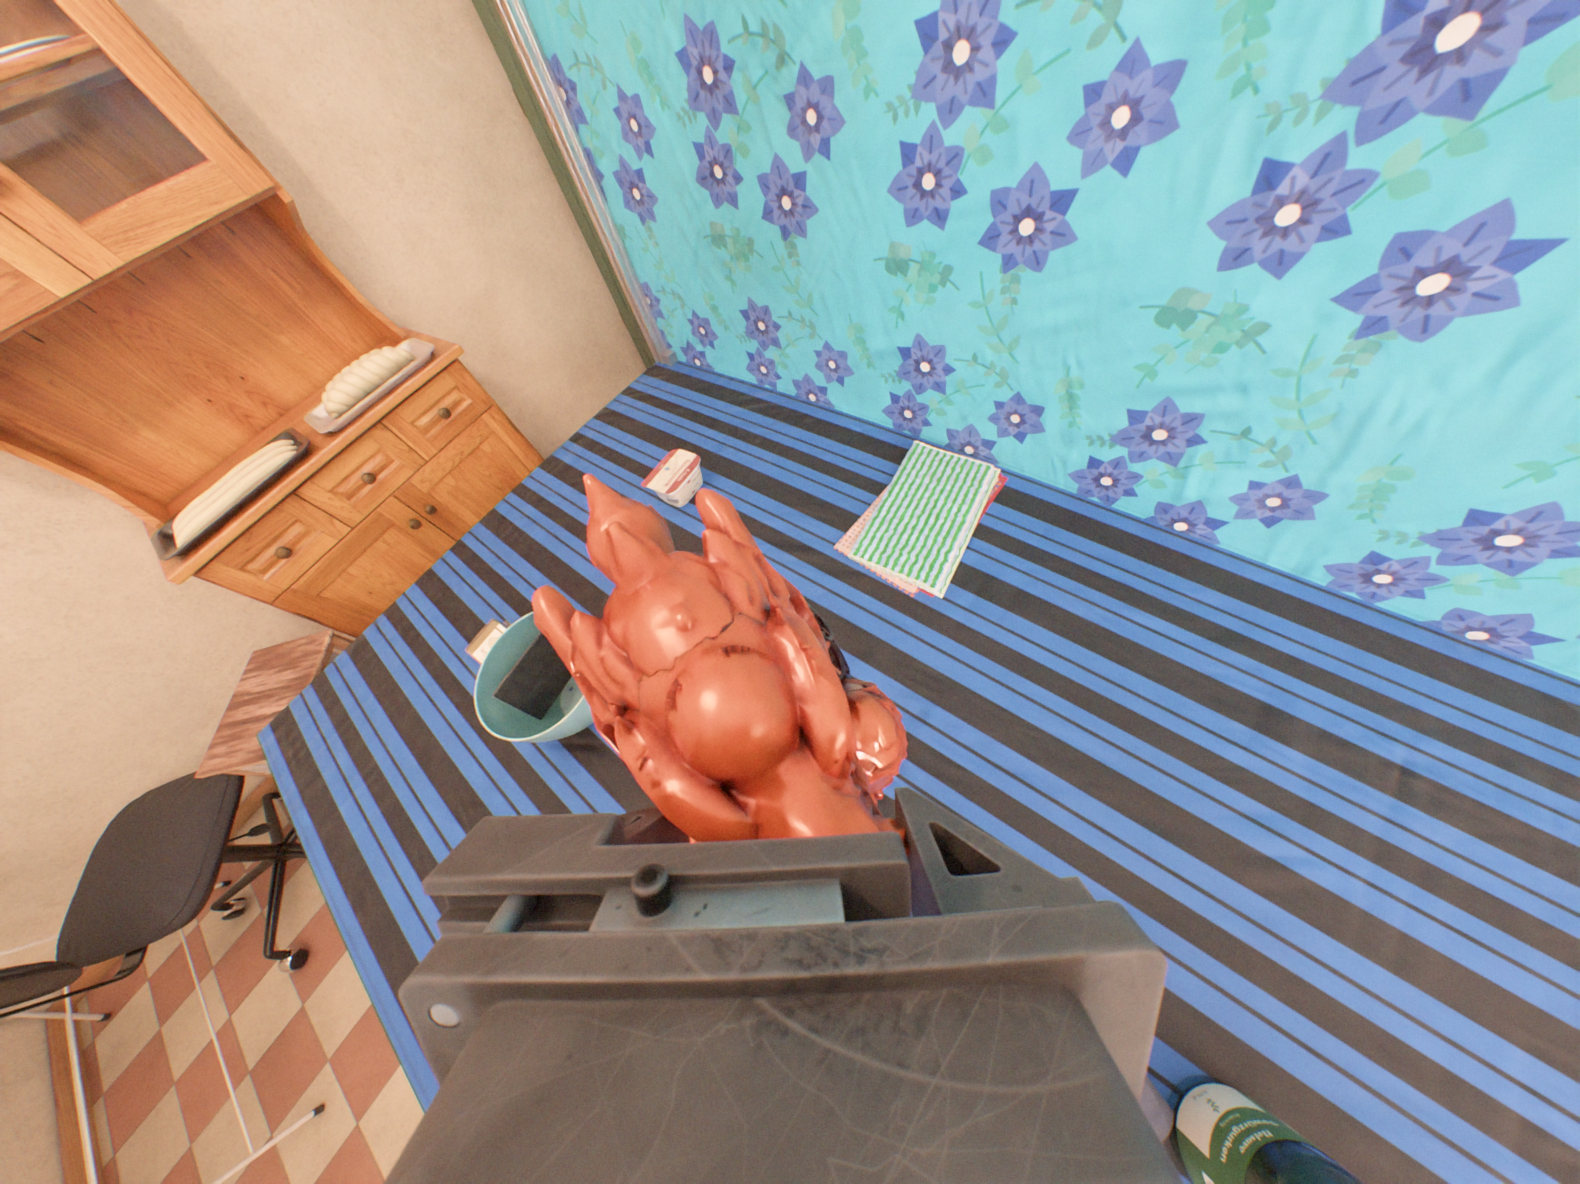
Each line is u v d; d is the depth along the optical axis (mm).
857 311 648
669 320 935
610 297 1881
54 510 923
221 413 1069
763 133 519
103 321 867
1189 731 482
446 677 701
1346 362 370
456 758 626
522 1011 53
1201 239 369
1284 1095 335
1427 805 408
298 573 1087
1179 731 484
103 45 630
